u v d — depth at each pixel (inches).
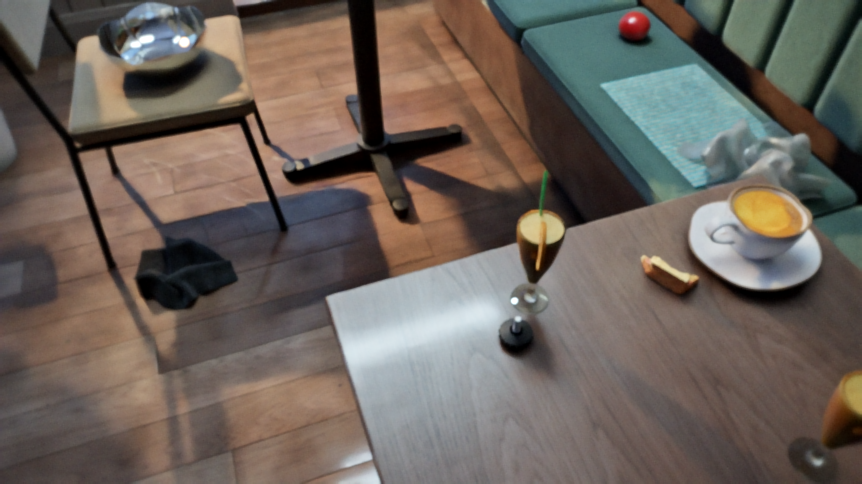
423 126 87.72
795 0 55.41
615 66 65.02
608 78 63.67
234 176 81.42
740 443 26.88
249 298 68.77
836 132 54.69
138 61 64.94
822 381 28.75
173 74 64.36
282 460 57.01
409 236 74.45
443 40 101.89
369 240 74.10
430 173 81.49
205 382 62.17
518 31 71.54
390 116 89.24
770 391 28.45
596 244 34.21
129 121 60.20
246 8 51.44
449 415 27.82
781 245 30.89
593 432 27.25
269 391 61.49
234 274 70.69
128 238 74.61
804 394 28.34
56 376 62.74
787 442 26.89
